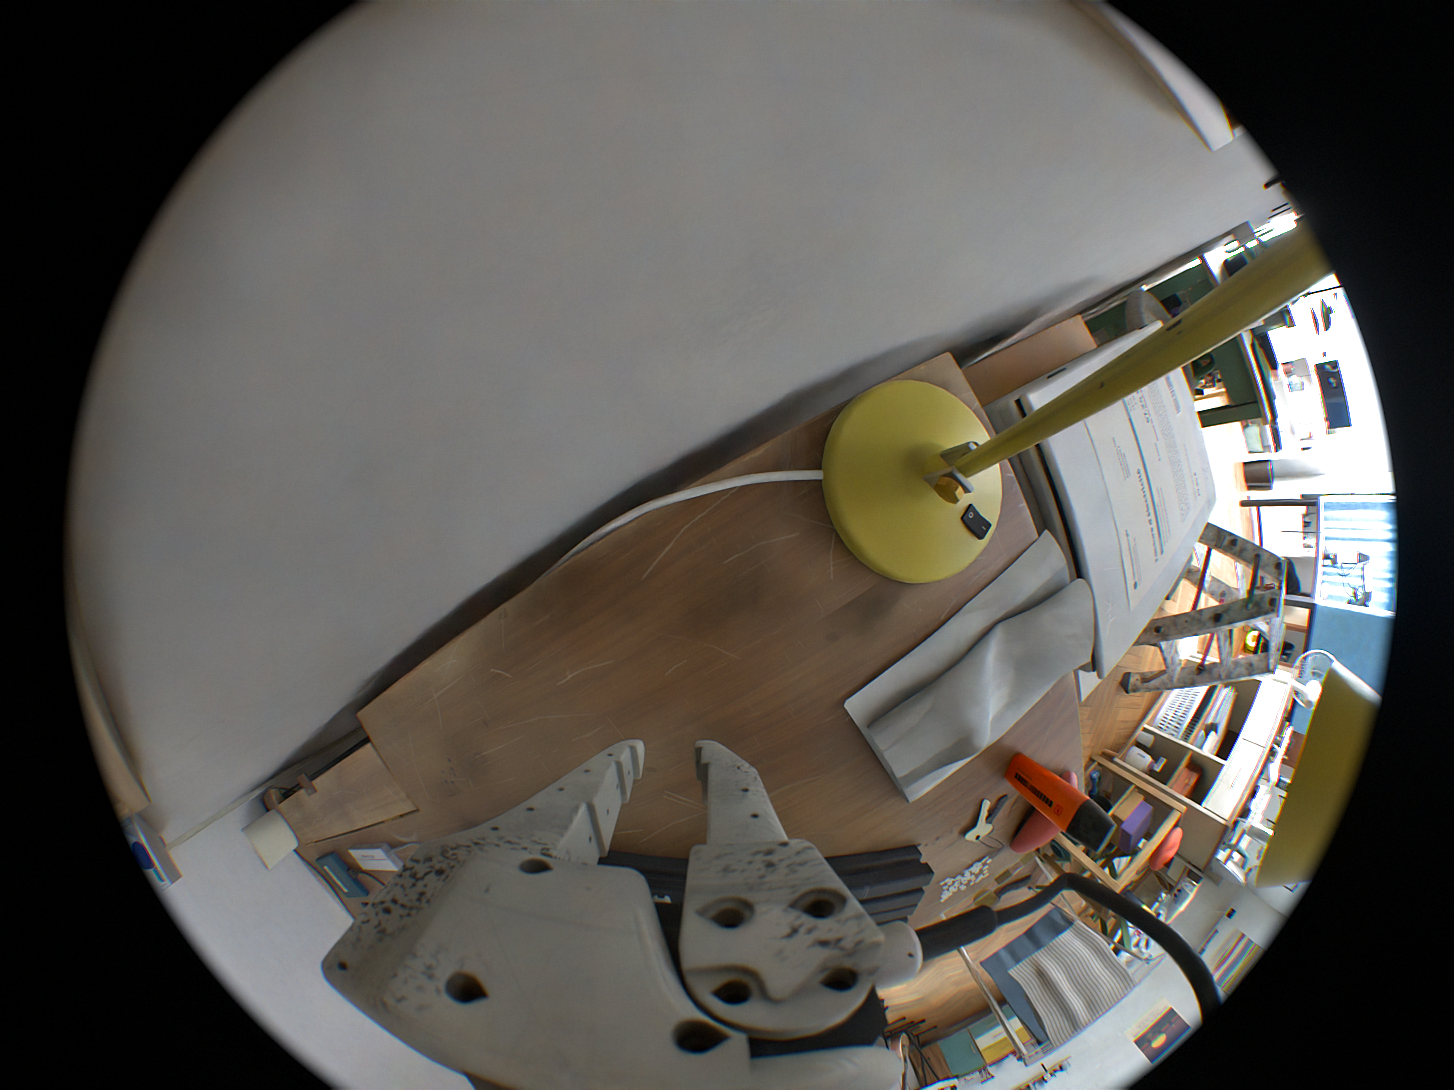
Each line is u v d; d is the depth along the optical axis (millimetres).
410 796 220
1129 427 226
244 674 60
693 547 221
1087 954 323
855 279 105
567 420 104
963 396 223
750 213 56
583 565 219
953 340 308
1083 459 224
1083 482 225
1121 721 1078
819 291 104
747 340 119
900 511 201
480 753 221
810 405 294
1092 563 229
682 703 225
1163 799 592
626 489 232
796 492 222
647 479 239
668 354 101
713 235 59
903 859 222
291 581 60
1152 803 701
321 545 63
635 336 83
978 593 230
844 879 207
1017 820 245
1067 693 240
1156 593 236
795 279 91
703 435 212
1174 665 764
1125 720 1080
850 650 228
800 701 228
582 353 77
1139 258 202
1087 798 153
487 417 76
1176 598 1070
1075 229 101
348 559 79
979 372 364
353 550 78
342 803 216
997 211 77
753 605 224
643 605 221
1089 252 146
